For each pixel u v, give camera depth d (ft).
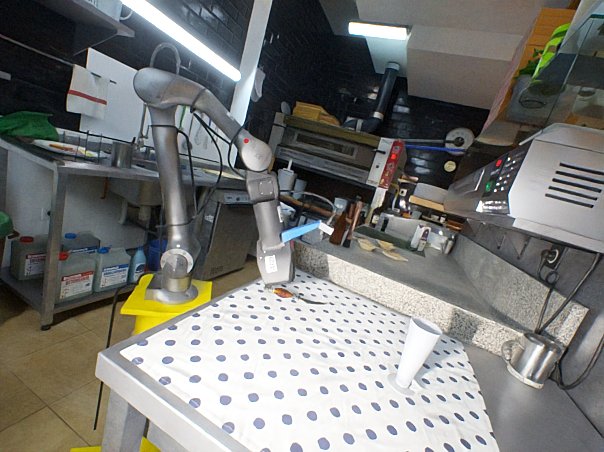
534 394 1.924
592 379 1.947
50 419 3.328
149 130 6.867
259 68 8.779
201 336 1.479
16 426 3.159
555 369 2.152
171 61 6.773
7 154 4.599
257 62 8.640
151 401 1.091
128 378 1.131
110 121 5.998
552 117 3.805
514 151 2.569
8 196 4.931
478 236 6.234
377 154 9.183
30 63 4.615
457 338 2.552
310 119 10.222
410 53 8.427
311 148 10.089
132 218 7.295
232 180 8.357
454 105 11.087
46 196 5.436
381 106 10.971
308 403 1.262
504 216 2.526
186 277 2.031
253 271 9.387
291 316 1.954
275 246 2.054
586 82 2.775
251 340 1.571
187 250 1.917
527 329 2.721
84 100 5.280
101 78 5.421
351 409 1.303
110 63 5.624
